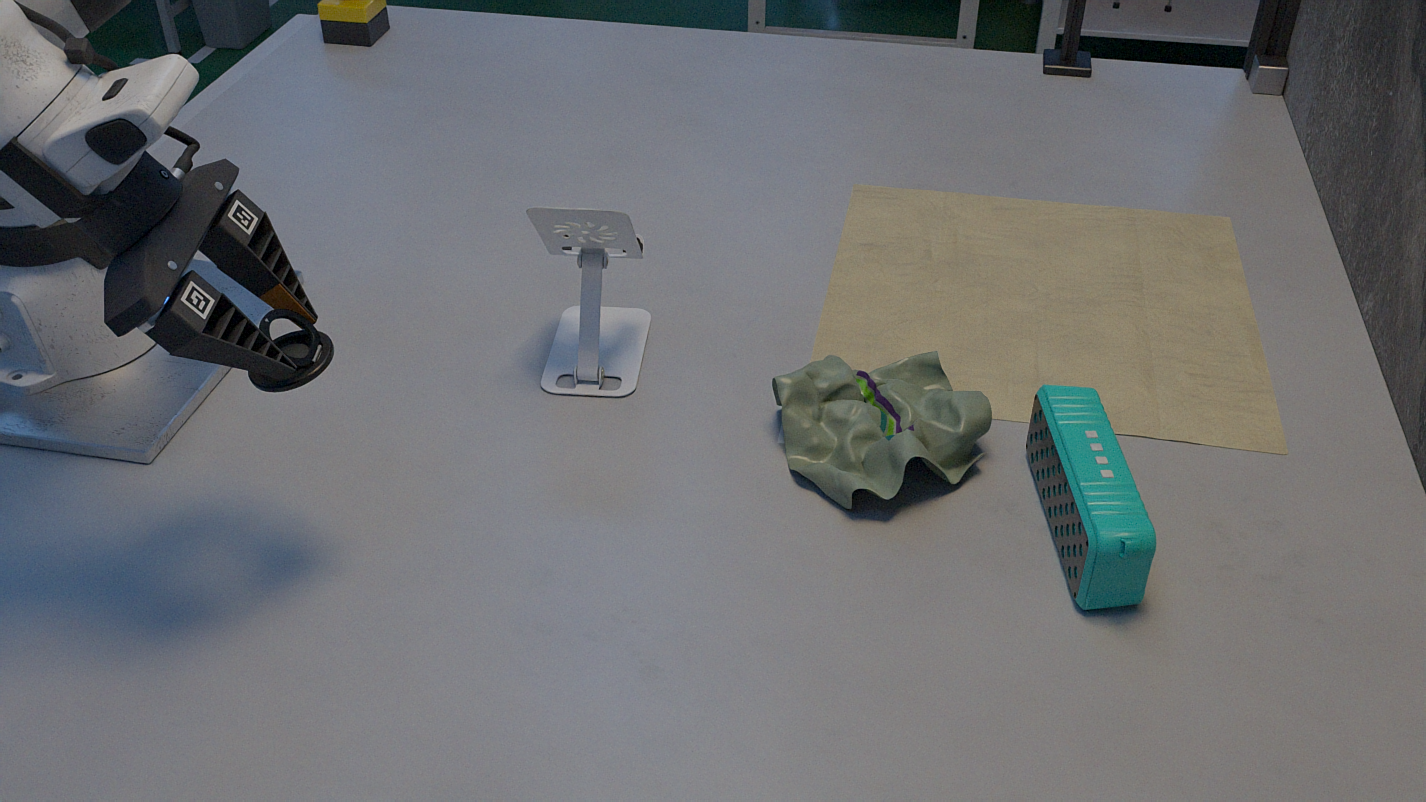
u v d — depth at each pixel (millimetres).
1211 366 1175
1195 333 1216
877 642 911
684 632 919
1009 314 1242
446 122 1581
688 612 934
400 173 1474
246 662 896
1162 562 975
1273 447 1083
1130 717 859
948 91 1654
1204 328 1223
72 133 722
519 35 1803
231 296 1242
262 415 1117
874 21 3790
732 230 1372
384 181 1459
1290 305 1257
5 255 1073
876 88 1662
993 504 1027
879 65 1720
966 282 1287
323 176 1468
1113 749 838
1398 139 1201
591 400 1135
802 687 879
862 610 936
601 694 874
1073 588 936
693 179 1463
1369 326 1219
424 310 1249
